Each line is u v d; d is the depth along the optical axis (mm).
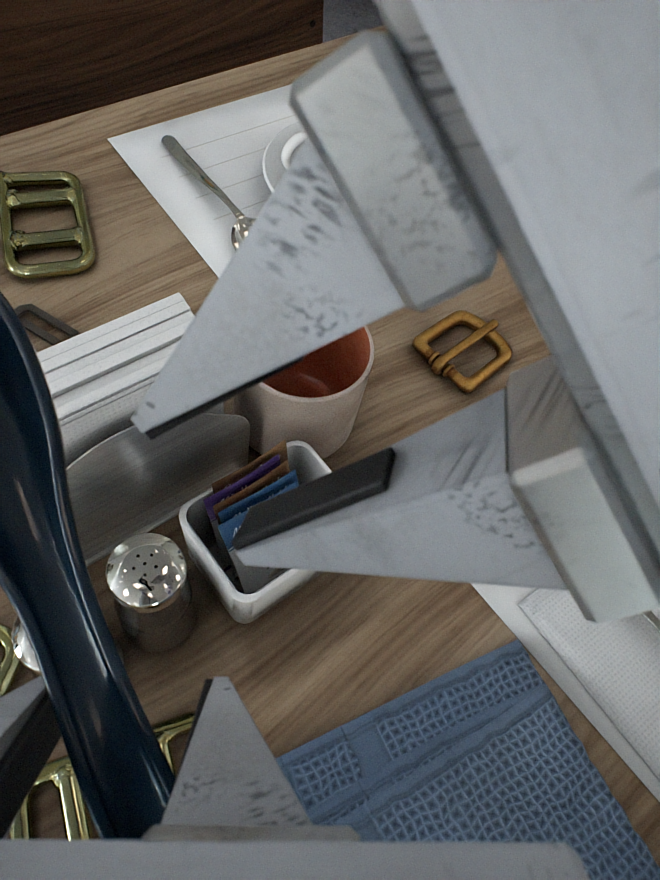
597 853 343
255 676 375
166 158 574
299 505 121
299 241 87
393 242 80
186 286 508
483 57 57
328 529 114
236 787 108
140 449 337
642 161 58
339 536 114
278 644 386
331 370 468
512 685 386
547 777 358
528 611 412
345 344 436
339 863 71
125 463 338
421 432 123
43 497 154
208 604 392
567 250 63
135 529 402
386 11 74
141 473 355
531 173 60
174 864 71
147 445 338
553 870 70
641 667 404
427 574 112
